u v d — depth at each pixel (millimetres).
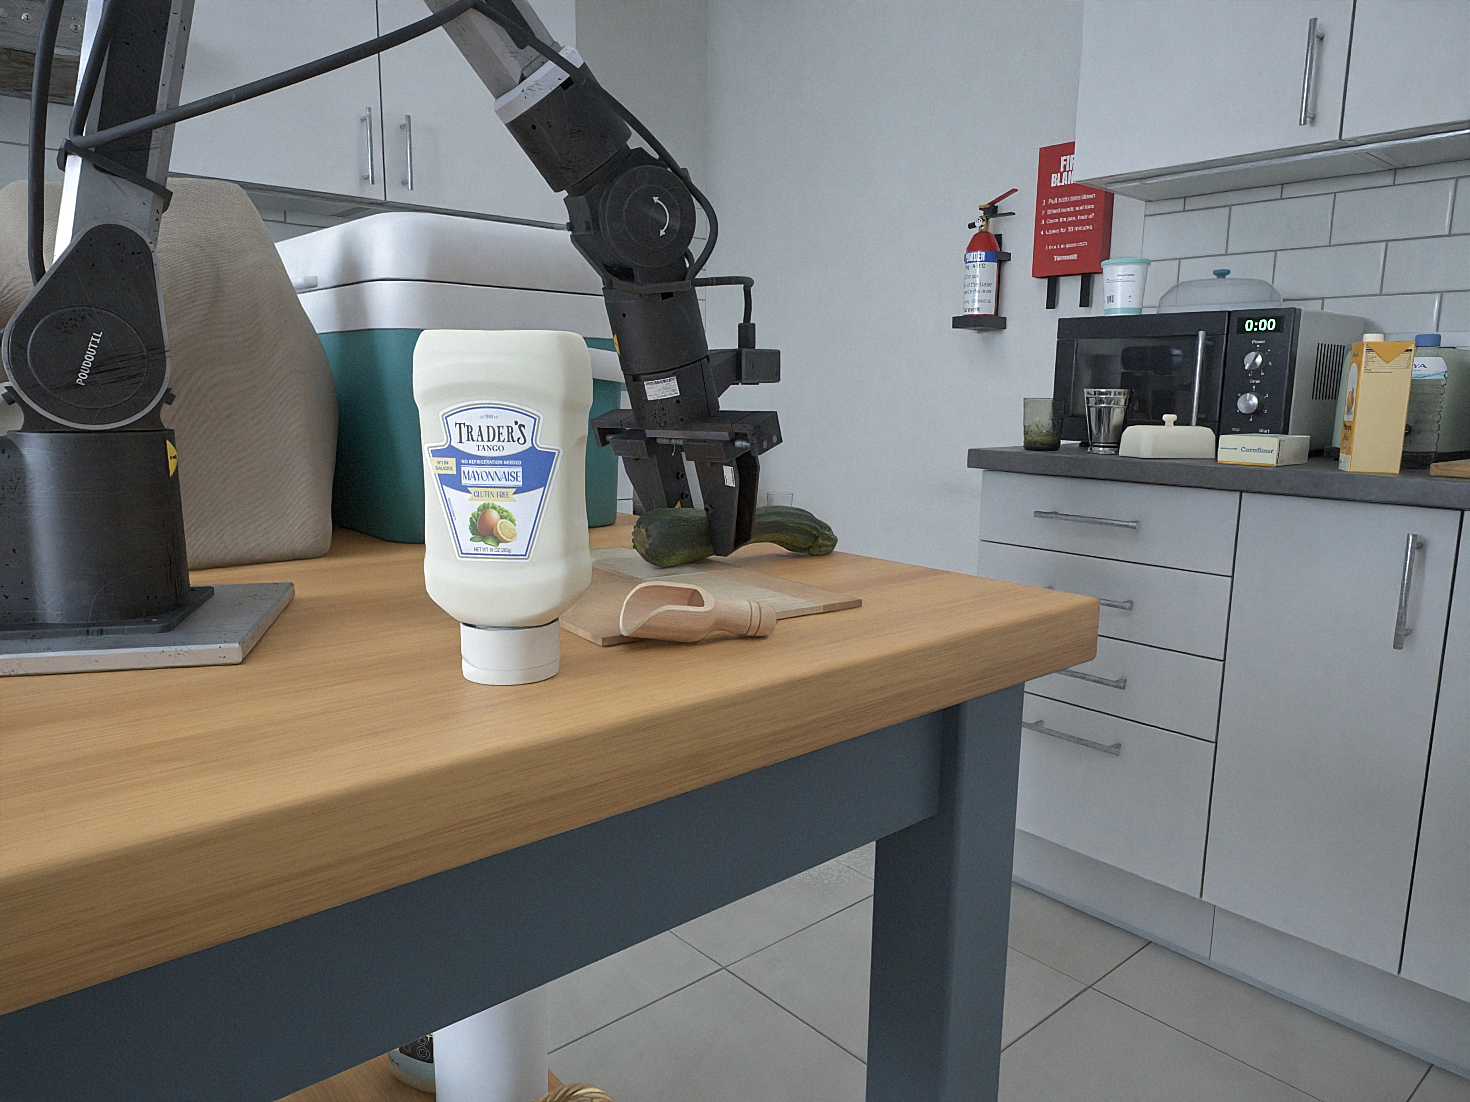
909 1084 644
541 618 412
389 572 659
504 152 2556
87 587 453
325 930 359
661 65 3215
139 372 441
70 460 444
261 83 398
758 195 3209
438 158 2445
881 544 2966
